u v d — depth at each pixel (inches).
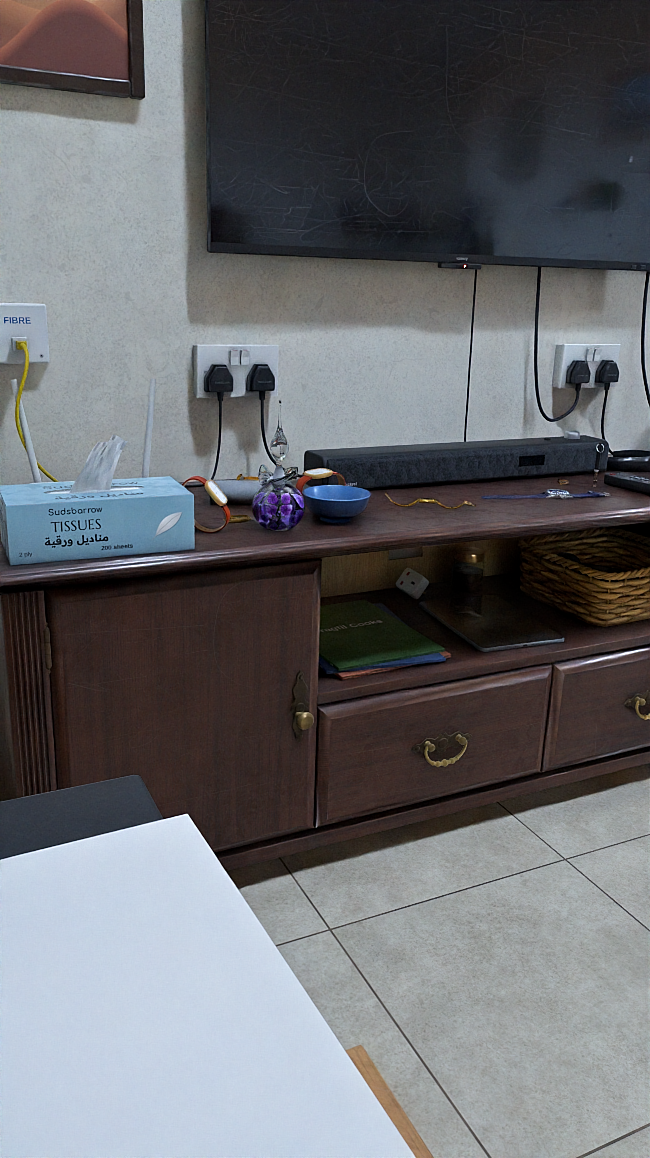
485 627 63.82
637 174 69.46
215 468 62.03
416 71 59.68
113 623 46.00
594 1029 45.38
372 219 61.33
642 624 66.22
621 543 75.30
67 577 43.84
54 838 4.14
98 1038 2.98
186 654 48.28
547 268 71.35
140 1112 2.72
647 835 61.66
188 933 3.46
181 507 46.16
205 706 49.71
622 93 66.83
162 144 56.59
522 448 66.16
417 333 68.09
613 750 65.26
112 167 55.75
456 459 63.71
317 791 55.14
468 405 71.90
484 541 75.10
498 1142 39.26
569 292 72.90
